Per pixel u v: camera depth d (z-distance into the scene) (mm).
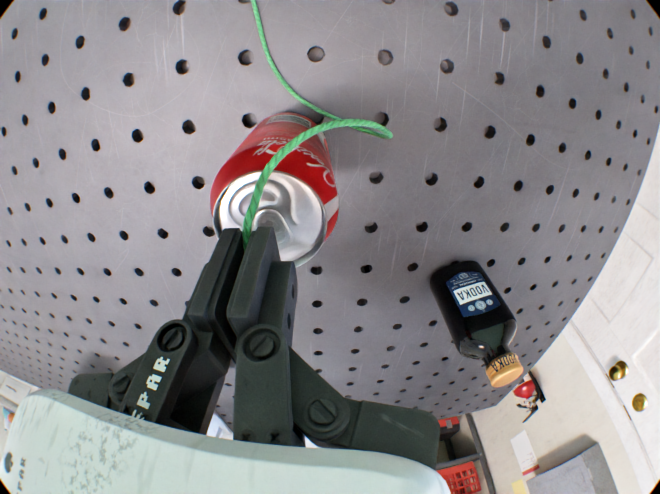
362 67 182
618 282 603
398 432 54
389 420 56
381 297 321
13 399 842
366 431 54
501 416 1142
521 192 250
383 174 235
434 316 350
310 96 194
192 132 207
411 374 438
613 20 126
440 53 175
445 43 170
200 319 70
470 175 238
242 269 82
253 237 93
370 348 379
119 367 402
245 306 70
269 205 116
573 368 756
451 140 218
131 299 302
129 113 181
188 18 146
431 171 235
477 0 146
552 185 249
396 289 315
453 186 244
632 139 206
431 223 266
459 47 171
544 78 180
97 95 166
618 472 387
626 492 311
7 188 190
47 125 167
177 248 263
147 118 187
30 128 162
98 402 55
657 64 137
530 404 866
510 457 981
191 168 218
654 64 139
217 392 78
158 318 323
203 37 157
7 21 84
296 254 133
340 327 347
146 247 259
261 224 121
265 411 52
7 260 248
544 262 314
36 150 177
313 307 322
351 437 55
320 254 279
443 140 218
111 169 207
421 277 307
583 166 232
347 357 389
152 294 298
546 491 593
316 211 120
